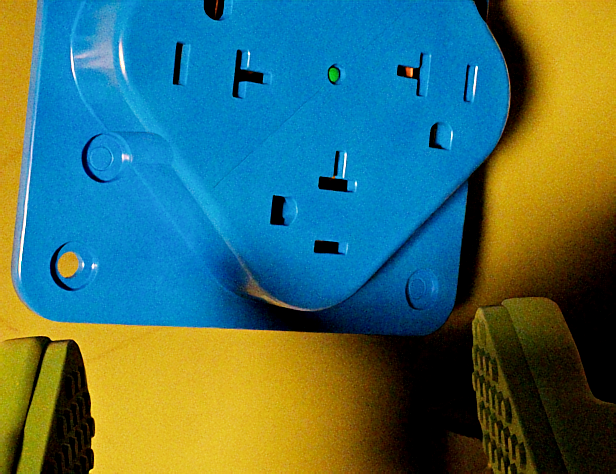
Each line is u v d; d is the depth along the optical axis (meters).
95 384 0.279
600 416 0.142
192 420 0.293
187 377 0.292
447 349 0.333
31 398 0.153
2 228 0.265
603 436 0.139
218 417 0.297
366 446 0.321
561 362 0.152
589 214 0.358
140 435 0.286
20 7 0.264
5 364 0.159
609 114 0.359
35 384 0.156
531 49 0.341
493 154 0.337
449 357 0.334
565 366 0.152
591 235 0.359
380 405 0.323
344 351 0.315
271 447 0.306
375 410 0.322
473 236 0.335
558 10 0.346
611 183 0.362
